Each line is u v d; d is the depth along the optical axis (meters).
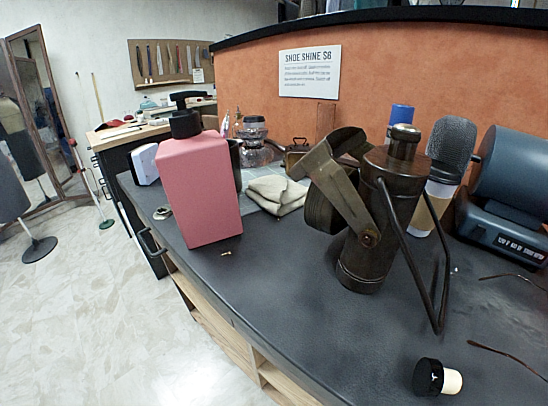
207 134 0.220
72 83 1.499
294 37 0.472
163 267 1.164
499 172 0.185
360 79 0.419
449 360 0.121
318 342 0.153
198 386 0.679
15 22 0.892
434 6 0.238
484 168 0.207
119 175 0.492
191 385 0.679
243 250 0.253
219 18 2.339
